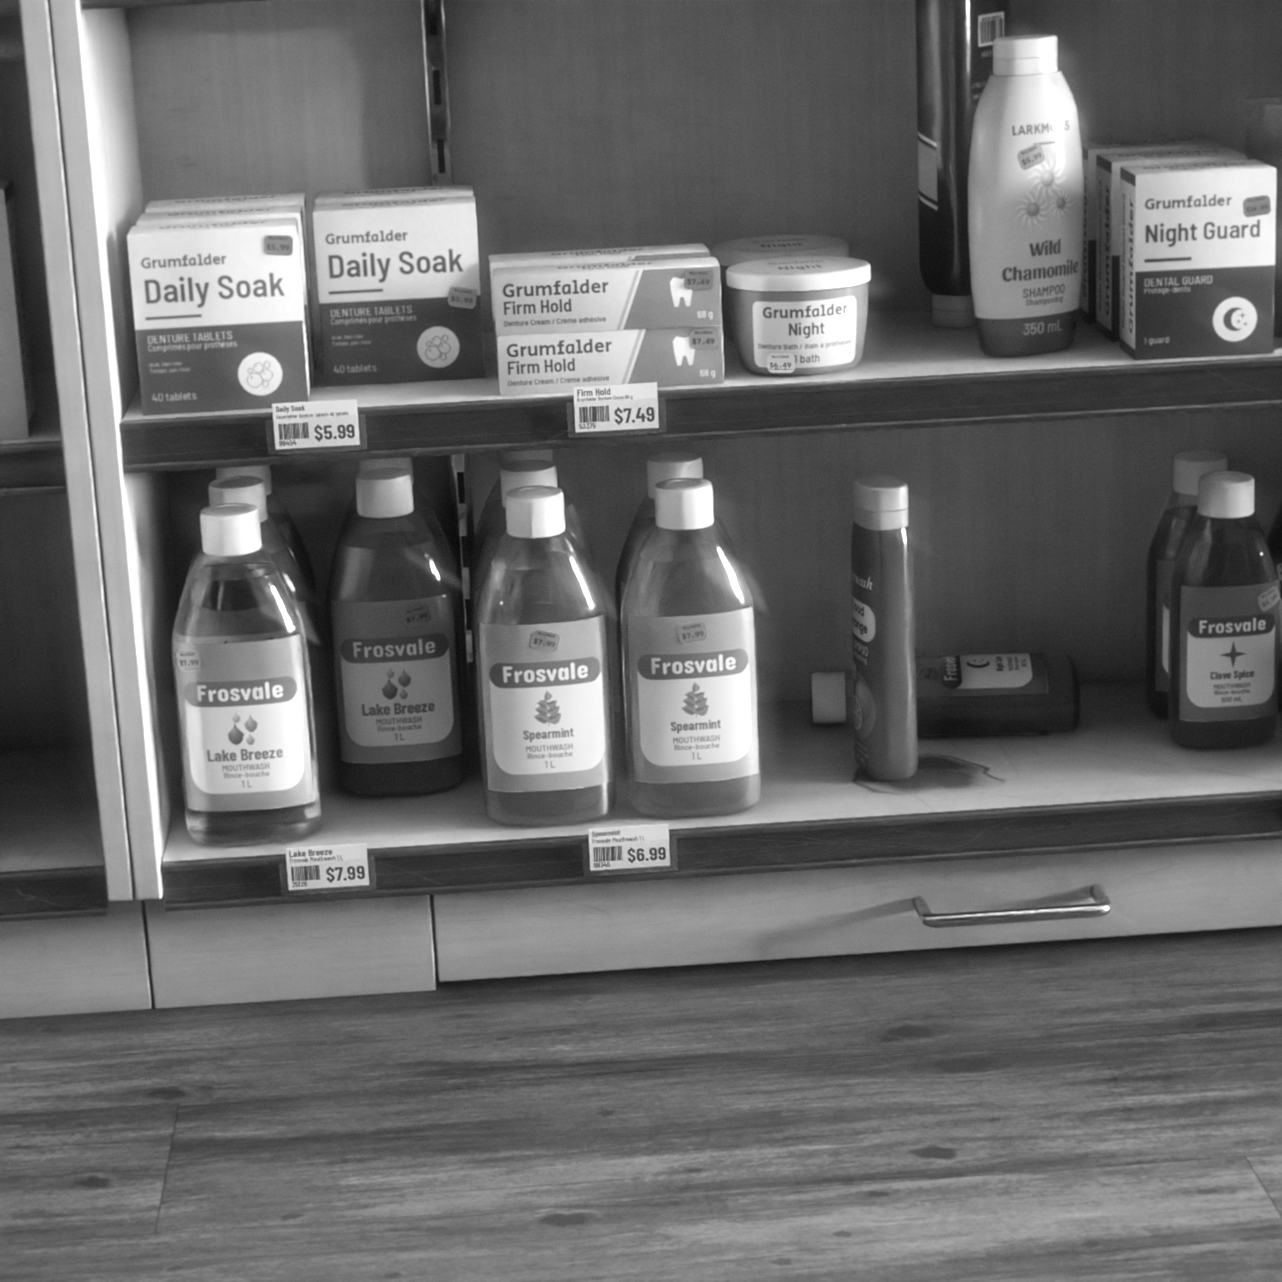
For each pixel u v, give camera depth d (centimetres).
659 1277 168.5
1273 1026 198.1
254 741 202.2
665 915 209.9
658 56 217.3
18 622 225.7
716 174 220.0
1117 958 210.6
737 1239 172.5
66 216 188.8
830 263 199.7
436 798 213.1
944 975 209.0
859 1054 196.7
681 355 196.7
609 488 226.1
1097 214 207.7
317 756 205.7
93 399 192.2
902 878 210.4
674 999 206.9
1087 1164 179.8
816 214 221.3
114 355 193.4
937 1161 181.1
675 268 194.9
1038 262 199.9
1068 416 197.5
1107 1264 167.7
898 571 207.5
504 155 218.5
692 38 217.1
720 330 196.5
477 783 215.9
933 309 214.1
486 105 217.4
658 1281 168.1
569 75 217.2
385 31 215.4
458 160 218.3
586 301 195.2
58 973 207.8
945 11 206.1
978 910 211.5
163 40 214.4
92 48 191.2
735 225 221.1
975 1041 197.9
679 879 209.2
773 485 226.9
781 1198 177.3
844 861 205.3
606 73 217.3
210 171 217.3
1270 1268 166.4
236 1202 179.8
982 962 210.9
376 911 208.2
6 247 191.7
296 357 195.2
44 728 228.2
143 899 202.2
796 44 217.7
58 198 188.4
